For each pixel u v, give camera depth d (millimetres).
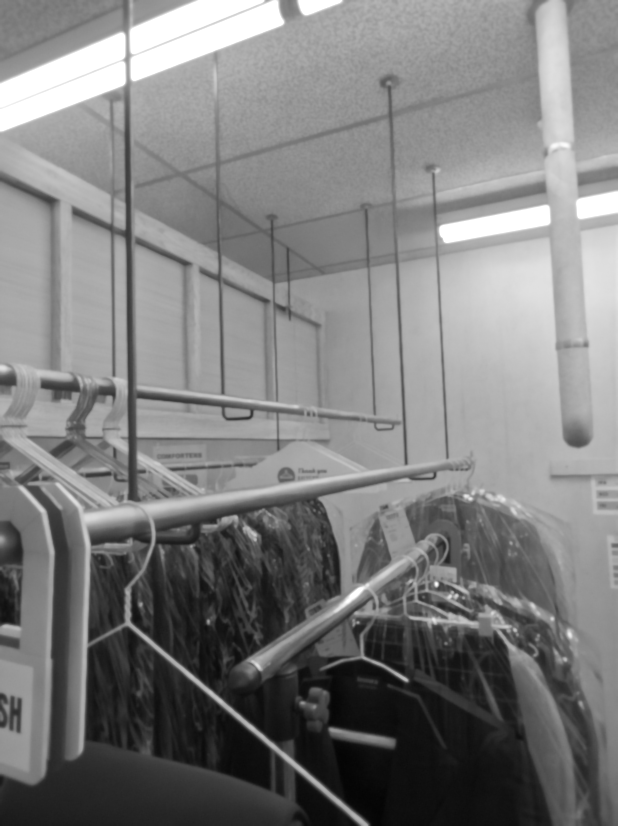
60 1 1282
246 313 2546
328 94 1643
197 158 1973
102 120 1733
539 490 2782
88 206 1672
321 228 2627
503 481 2853
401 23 1380
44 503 363
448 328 3005
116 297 1808
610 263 2706
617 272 2692
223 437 2248
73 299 1648
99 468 1374
